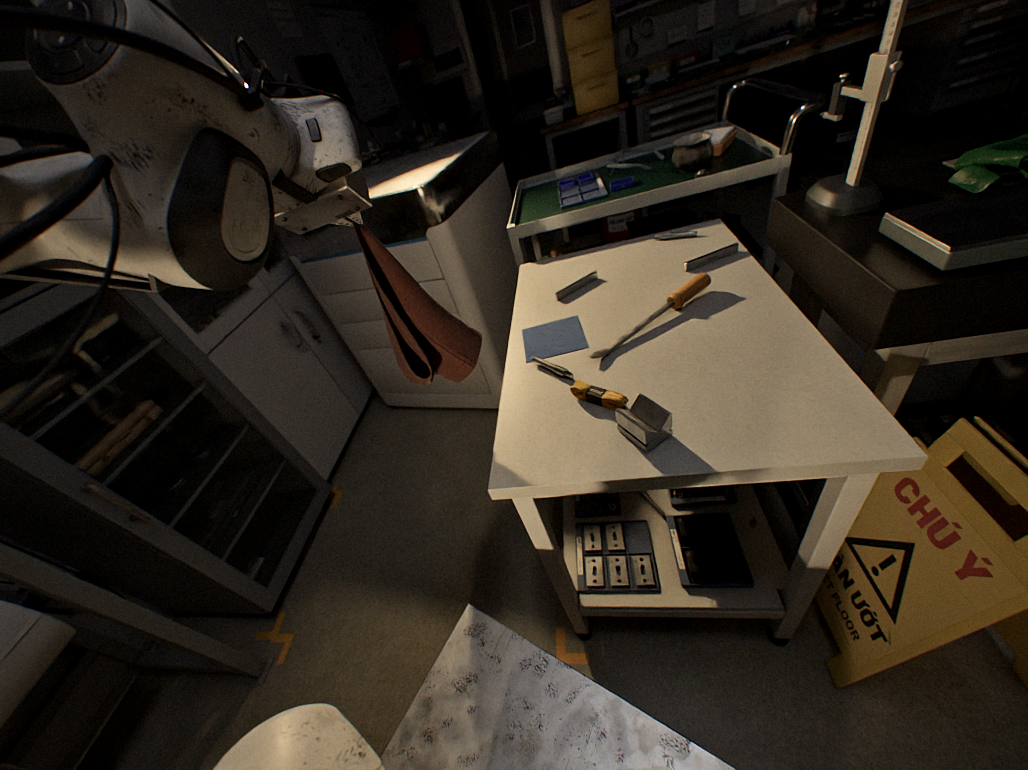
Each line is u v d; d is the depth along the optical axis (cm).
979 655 83.6
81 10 22.4
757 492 122.2
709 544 93.0
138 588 129.7
